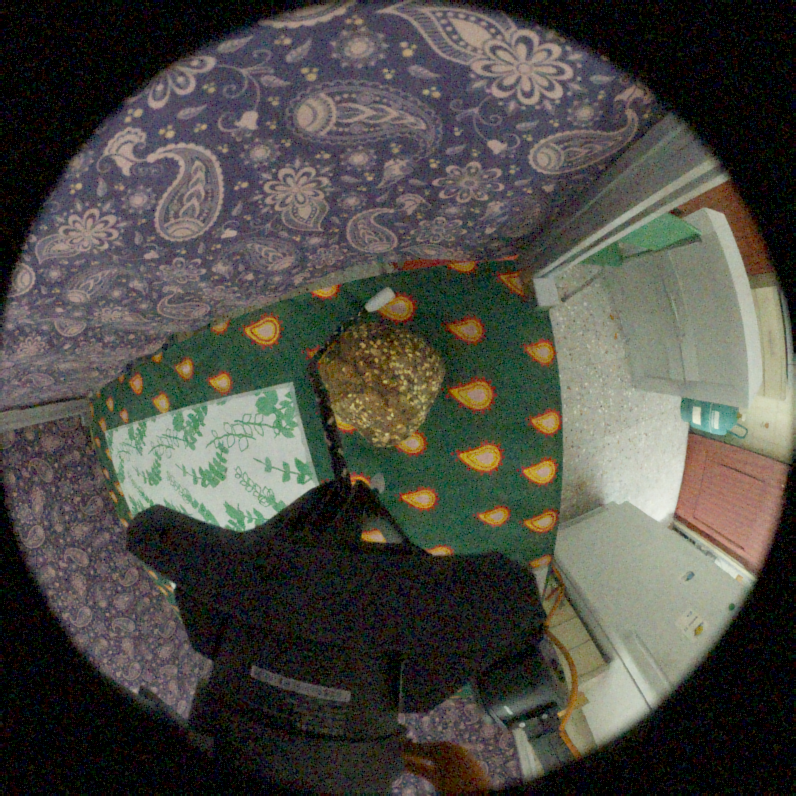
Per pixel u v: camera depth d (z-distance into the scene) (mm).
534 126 54
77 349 120
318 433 260
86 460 266
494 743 161
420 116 61
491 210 137
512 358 241
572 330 1008
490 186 110
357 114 57
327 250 190
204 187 69
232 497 277
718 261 252
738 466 482
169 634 291
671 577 369
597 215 93
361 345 211
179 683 192
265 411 260
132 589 265
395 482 263
